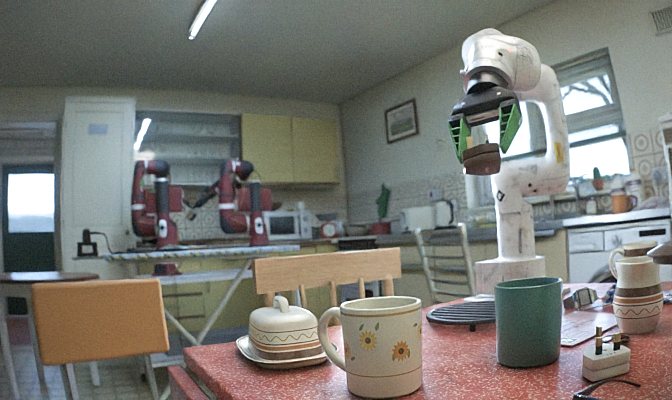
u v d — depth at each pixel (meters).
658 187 1.999
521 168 0.850
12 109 3.080
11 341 3.225
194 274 2.653
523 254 0.837
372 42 3.322
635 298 0.442
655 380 0.291
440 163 3.601
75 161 2.919
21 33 2.306
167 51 3.114
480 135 3.304
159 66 3.374
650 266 0.436
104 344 0.925
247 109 4.317
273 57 3.488
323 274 1.091
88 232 1.771
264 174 3.992
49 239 4.982
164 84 3.799
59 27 2.387
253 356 0.552
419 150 3.819
